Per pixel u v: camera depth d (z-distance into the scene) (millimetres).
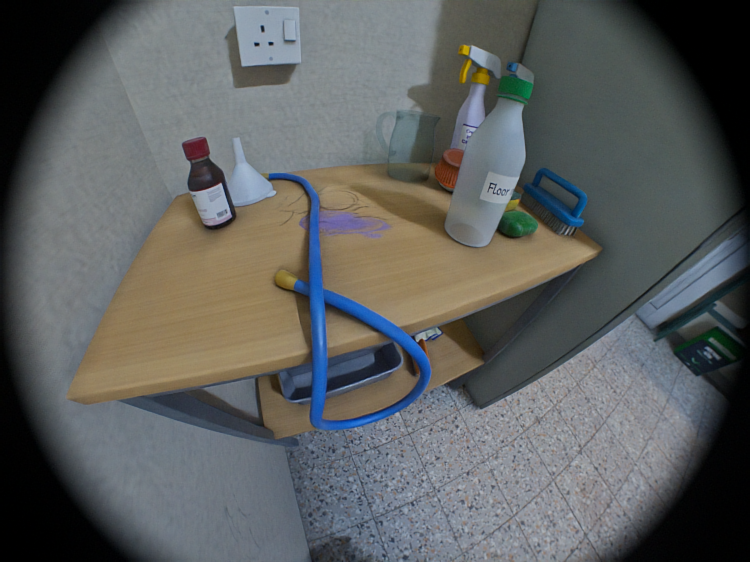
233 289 204
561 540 468
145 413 193
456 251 272
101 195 184
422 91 401
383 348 709
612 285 338
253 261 234
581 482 599
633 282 298
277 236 268
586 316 402
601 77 253
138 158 255
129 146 232
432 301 214
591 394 879
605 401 843
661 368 956
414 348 186
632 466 605
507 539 495
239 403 490
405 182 412
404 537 519
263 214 303
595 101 278
